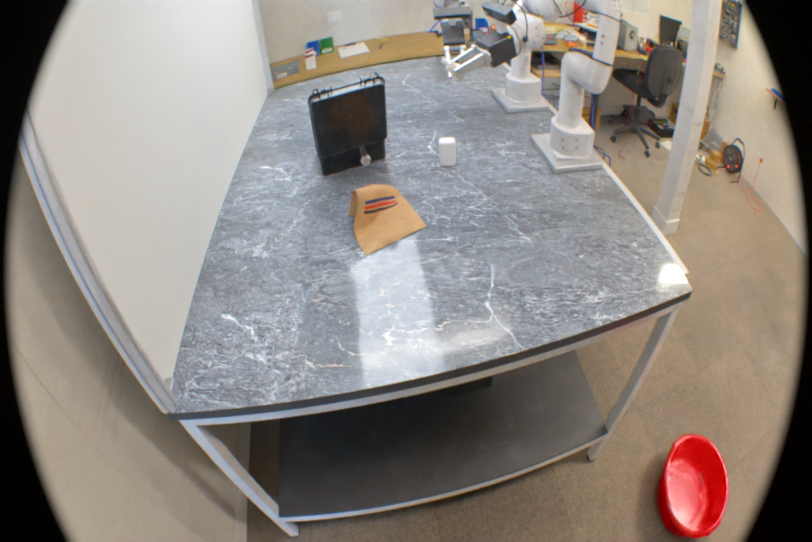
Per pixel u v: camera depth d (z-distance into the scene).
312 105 0.918
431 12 2.583
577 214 0.915
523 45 0.829
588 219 0.899
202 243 0.935
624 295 0.724
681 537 0.943
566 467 1.273
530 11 0.861
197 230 0.908
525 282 0.780
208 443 0.723
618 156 2.736
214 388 0.665
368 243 0.892
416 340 0.711
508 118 1.307
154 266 0.669
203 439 0.711
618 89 3.141
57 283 0.493
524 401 1.244
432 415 1.252
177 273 0.773
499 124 1.276
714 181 2.477
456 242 0.881
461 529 1.183
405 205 0.977
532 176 1.042
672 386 1.390
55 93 0.328
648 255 0.794
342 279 0.835
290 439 1.222
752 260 1.806
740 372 1.317
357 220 0.924
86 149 0.432
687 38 2.473
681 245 1.988
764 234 1.965
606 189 0.983
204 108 0.985
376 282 0.819
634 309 0.695
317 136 0.988
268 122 1.513
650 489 1.120
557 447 1.112
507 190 1.003
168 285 0.723
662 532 0.988
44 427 0.383
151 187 0.673
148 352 0.603
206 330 0.767
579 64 0.884
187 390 0.662
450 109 1.384
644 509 1.076
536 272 0.795
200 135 0.955
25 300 0.383
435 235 0.903
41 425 0.375
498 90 1.454
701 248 1.949
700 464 1.082
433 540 1.167
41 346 0.418
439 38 2.469
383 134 1.063
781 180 1.970
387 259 0.863
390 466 1.144
